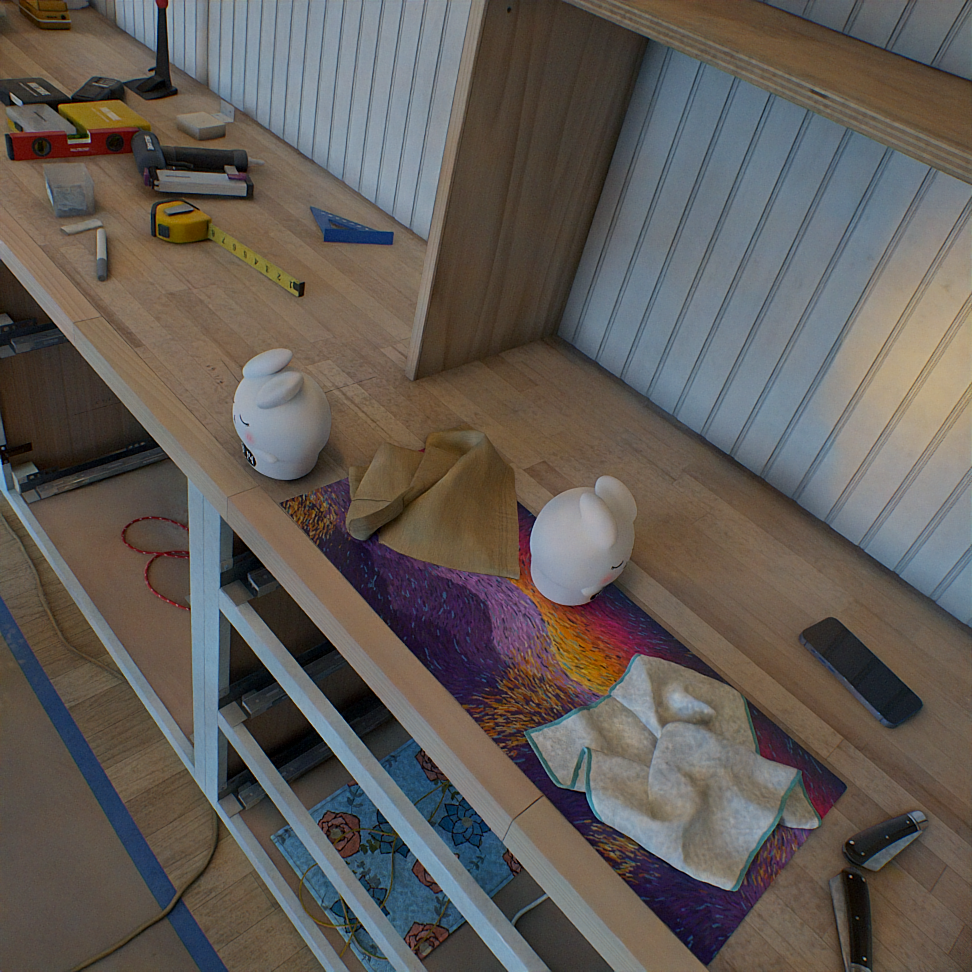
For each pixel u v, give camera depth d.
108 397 1.918
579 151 1.072
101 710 1.685
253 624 1.047
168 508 1.920
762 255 1.019
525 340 1.255
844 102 0.620
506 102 0.933
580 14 0.925
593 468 1.066
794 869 0.705
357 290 1.279
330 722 0.967
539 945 1.371
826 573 1.005
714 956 0.637
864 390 0.986
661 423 1.177
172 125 1.608
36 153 1.383
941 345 0.906
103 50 1.855
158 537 1.850
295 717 1.488
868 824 0.753
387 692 0.774
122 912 1.416
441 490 0.911
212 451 0.943
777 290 1.023
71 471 1.917
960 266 0.862
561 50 0.940
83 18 1.997
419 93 1.347
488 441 0.985
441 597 0.848
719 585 0.950
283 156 1.600
